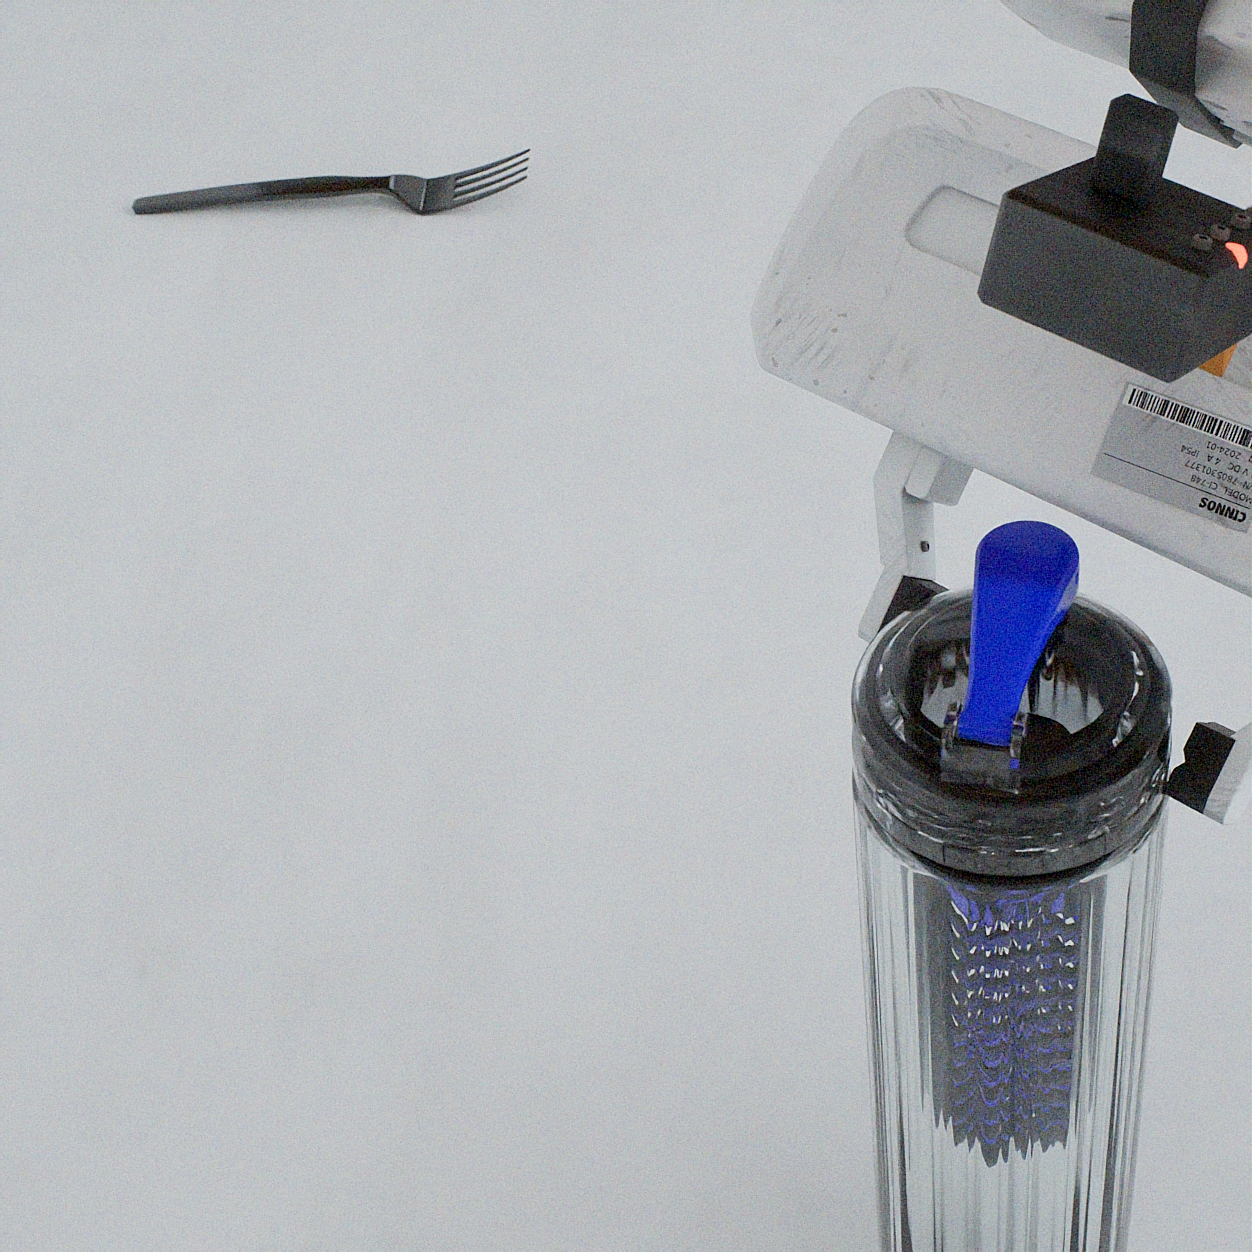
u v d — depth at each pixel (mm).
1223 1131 686
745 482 893
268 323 980
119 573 882
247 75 1113
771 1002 730
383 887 771
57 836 796
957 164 496
